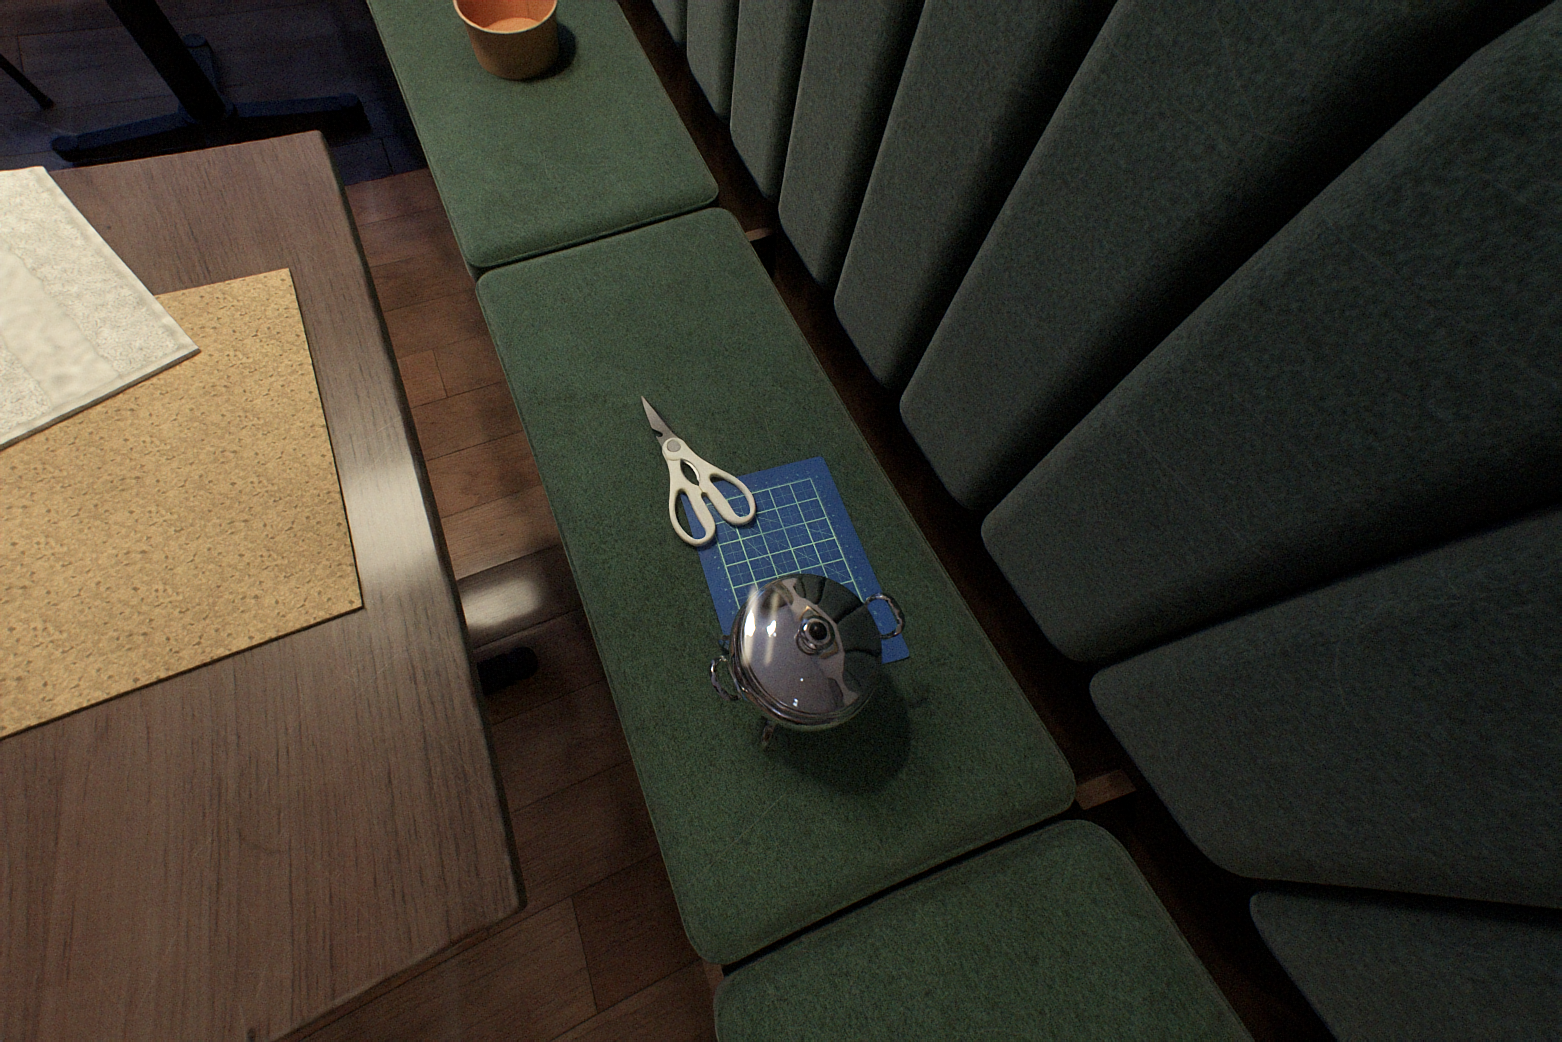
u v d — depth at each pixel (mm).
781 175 943
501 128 1119
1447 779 436
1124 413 528
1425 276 361
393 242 1634
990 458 690
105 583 487
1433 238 355
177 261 614
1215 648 537
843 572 787
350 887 411
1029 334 586
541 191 1061
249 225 633
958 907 657
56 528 505
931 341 724
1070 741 866
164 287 602
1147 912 660
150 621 475
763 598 620
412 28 1218
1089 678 790
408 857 416
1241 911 725
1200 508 499
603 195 1058
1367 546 433
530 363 922
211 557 494
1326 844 519
